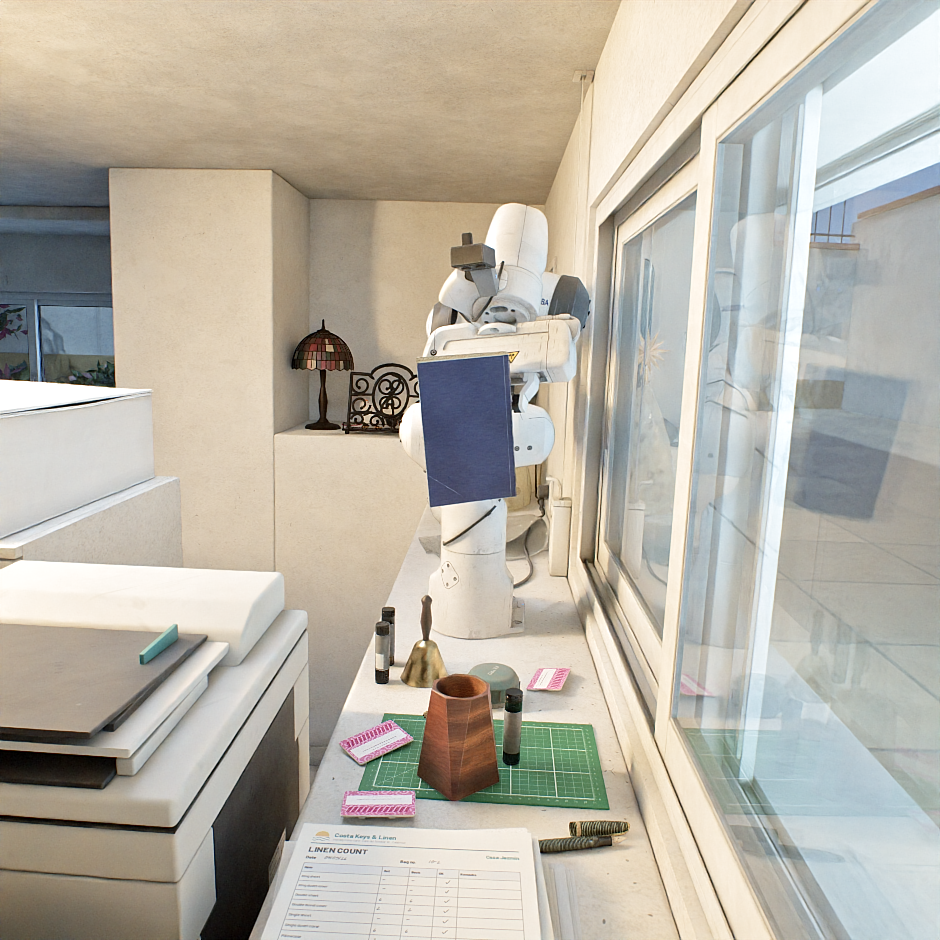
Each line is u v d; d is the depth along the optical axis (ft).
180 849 1.860
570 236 5.940
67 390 4.284
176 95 5.412
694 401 2.350
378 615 8.549
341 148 6.849
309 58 4.632
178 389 8.190
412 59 4.605
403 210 9.388
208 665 2.433
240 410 8.208
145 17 4.056
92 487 4.333
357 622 8.570
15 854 1.855
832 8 1.426
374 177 8.048
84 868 1.855
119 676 2.217
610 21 3.954
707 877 1.971
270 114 5.842
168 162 7.568
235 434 8.253
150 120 6.069
